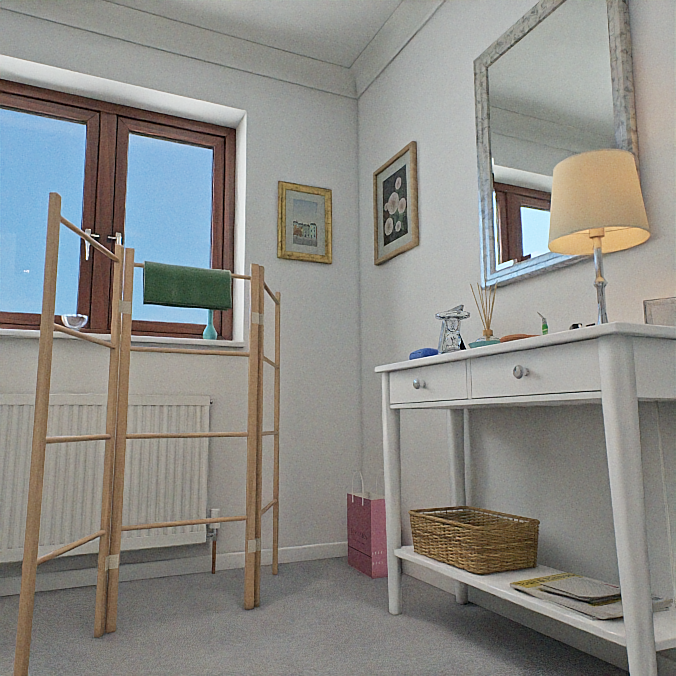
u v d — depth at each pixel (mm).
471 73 2240
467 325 2172
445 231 2335
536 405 1763
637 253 1541
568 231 1359
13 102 2633
